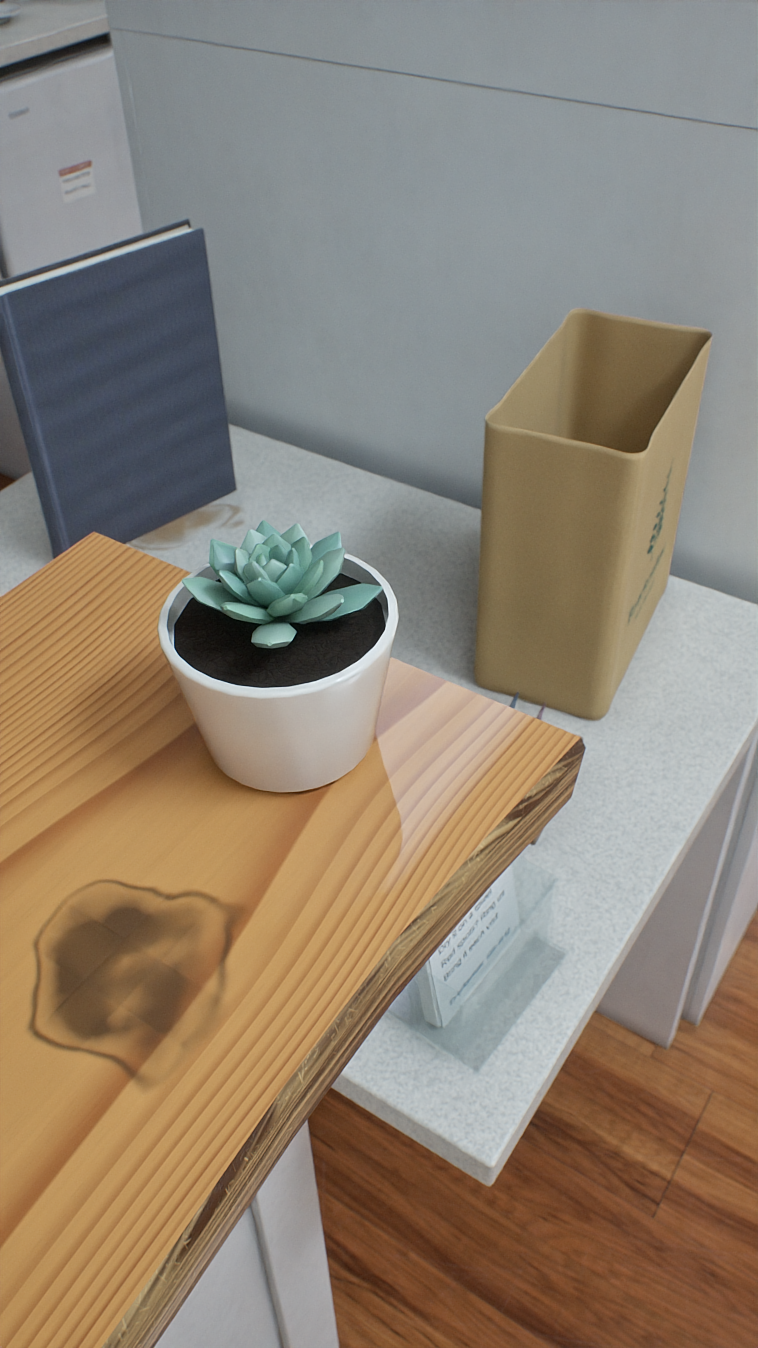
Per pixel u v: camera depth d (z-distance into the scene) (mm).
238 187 1175
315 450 1334
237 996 392
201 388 1135
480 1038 744
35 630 542
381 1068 730
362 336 1196
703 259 943
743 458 1027
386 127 1039
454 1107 709
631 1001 1515
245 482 1249
